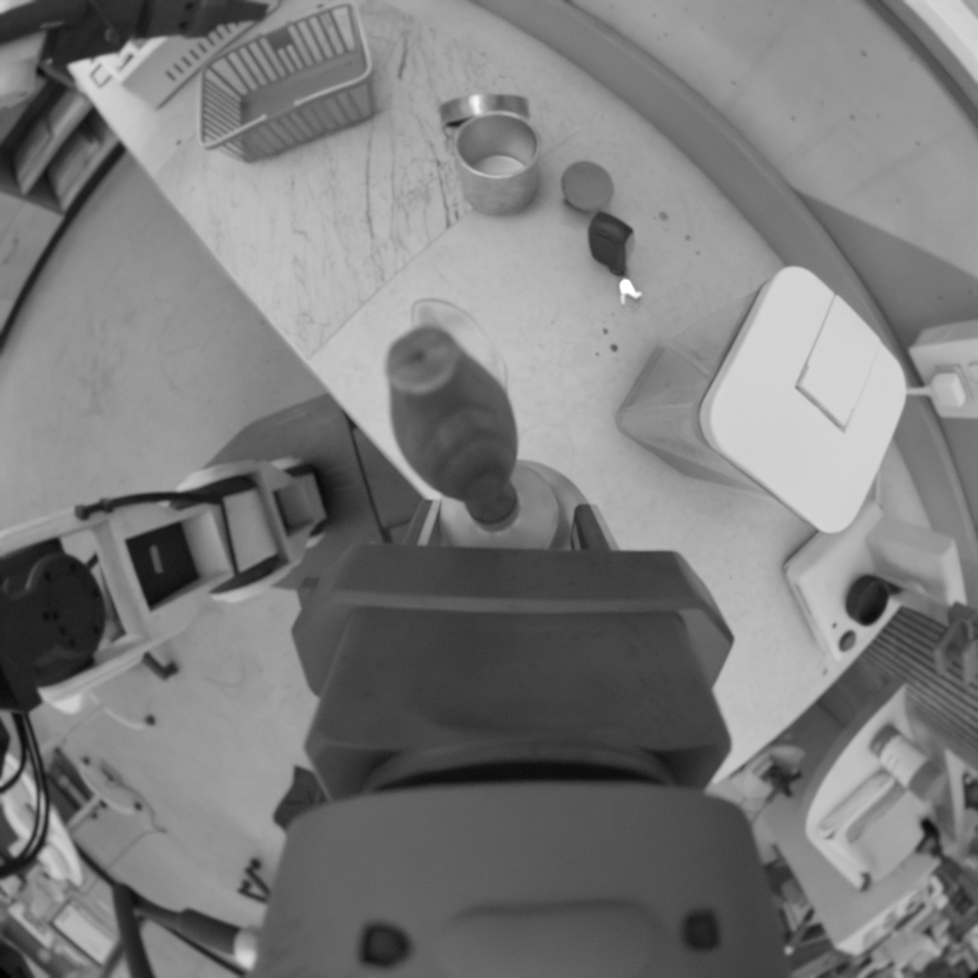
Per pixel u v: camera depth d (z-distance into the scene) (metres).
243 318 1.229
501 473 0.102
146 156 0.366
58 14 0.081
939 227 0.188
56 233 1.149
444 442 0.083
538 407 0.394
